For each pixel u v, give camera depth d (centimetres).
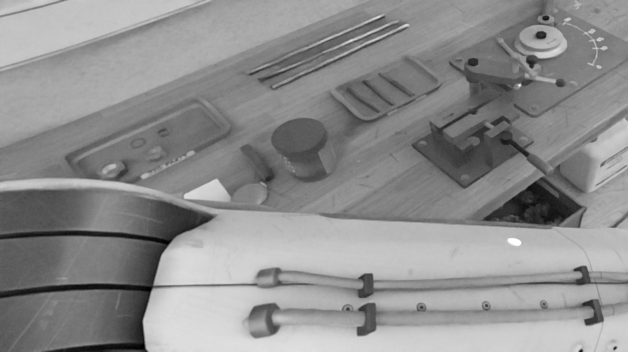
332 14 123.6
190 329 19.5
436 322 23.2
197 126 97.6
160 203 21.6
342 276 23.1
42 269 18.3
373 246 24.7
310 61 111.2
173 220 21.8
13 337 17.3
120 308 19.0
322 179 89.4
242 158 92.7
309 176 87.5
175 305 19.7
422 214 84.4
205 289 20.4
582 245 31.1
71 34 87.2
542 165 79.2
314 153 84.0
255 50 113.8
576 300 27.9
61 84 94.8
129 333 18.9
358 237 25.0
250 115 100.0
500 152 88.1
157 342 19.0
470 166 90.0
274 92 104.5
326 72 108.7
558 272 27.9
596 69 107.6
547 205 163.6
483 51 111.7
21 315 17.6
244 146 92.6
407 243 25.7
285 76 107.8
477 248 27.2
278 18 115.0
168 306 19.6
